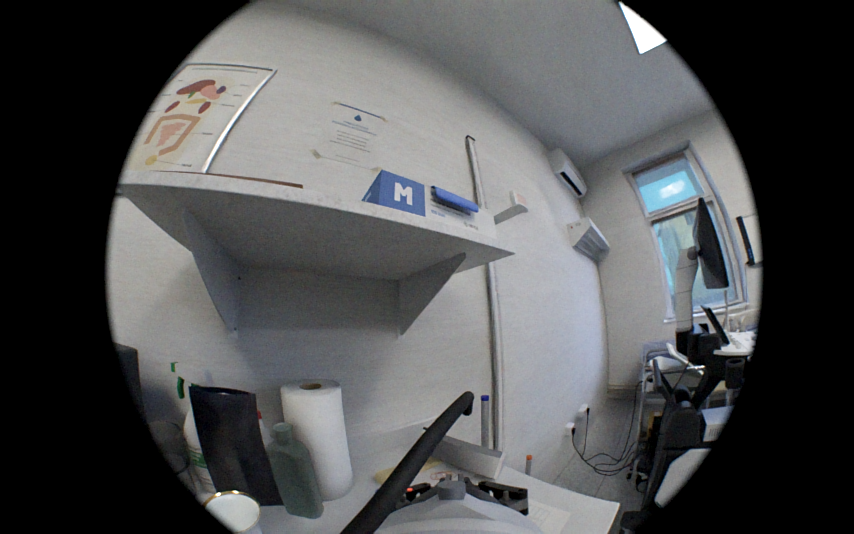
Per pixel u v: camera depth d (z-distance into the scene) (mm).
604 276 2066
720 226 882
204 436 134
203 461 120
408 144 702
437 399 539
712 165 795
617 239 1940
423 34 907
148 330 166
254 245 251
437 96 931
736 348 196
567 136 1828
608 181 2005
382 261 379
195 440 129
